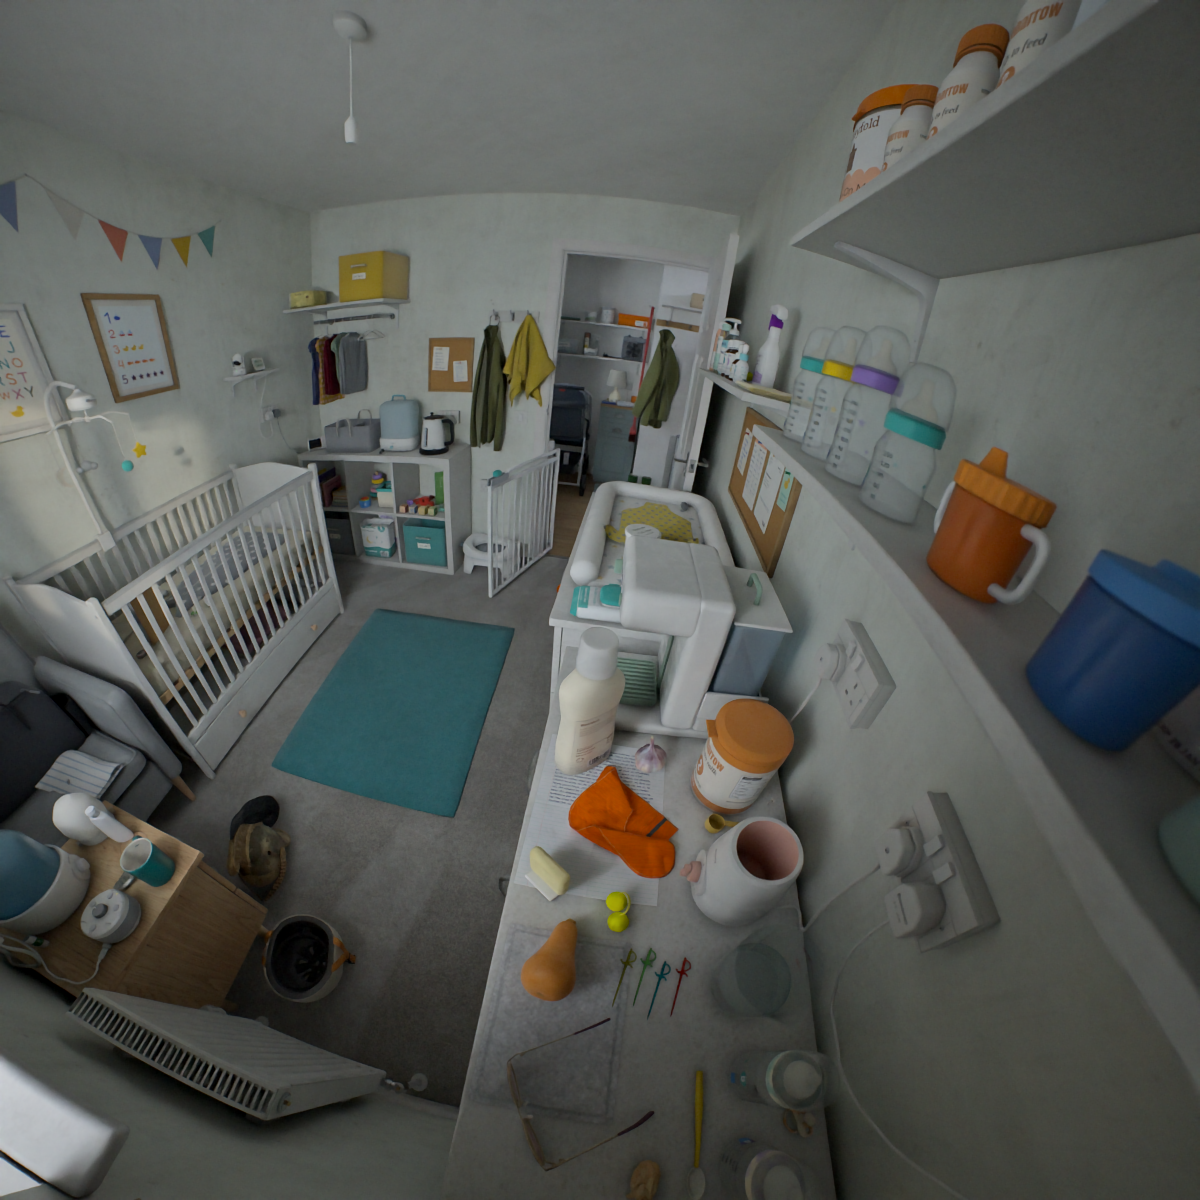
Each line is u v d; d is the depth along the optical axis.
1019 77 0.105
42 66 0.398
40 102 0.481
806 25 0.454
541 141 1.098
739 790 0.643
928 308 0.416
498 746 1.753
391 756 1.607
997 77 0.154
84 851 0.577
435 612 2.412
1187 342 0.144
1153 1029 0.116
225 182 1.123
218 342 1.473
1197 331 0.137
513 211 1.730
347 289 1.750
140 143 0.741
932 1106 0.220
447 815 1.449
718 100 0.749
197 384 1.439
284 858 1.105
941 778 0.370
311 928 0.953
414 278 1.962
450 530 2.556
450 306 2.071
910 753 0.434
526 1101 0.311
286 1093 0.342
